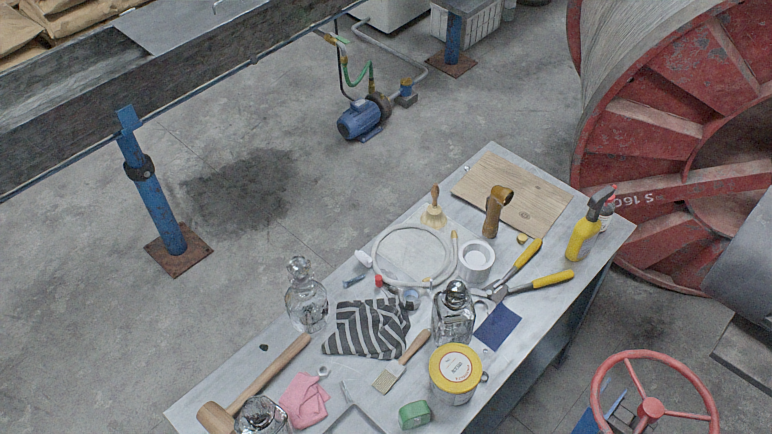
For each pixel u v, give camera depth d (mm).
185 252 2727
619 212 2362
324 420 1375
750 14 1658
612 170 2199
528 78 3601
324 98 3475
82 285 2622
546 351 2175
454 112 3393
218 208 2918
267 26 2258
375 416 1381
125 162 2304
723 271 900
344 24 3990
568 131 3287
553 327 2240
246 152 3177
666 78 1799
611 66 2059
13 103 1955
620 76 1809
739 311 933
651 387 2312
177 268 2668
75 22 3174
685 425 2213
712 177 2074
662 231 2318
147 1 3470
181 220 2868
